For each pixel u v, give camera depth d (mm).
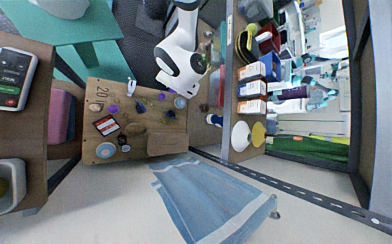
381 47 193
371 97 327
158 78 492
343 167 527
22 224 200
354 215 209
